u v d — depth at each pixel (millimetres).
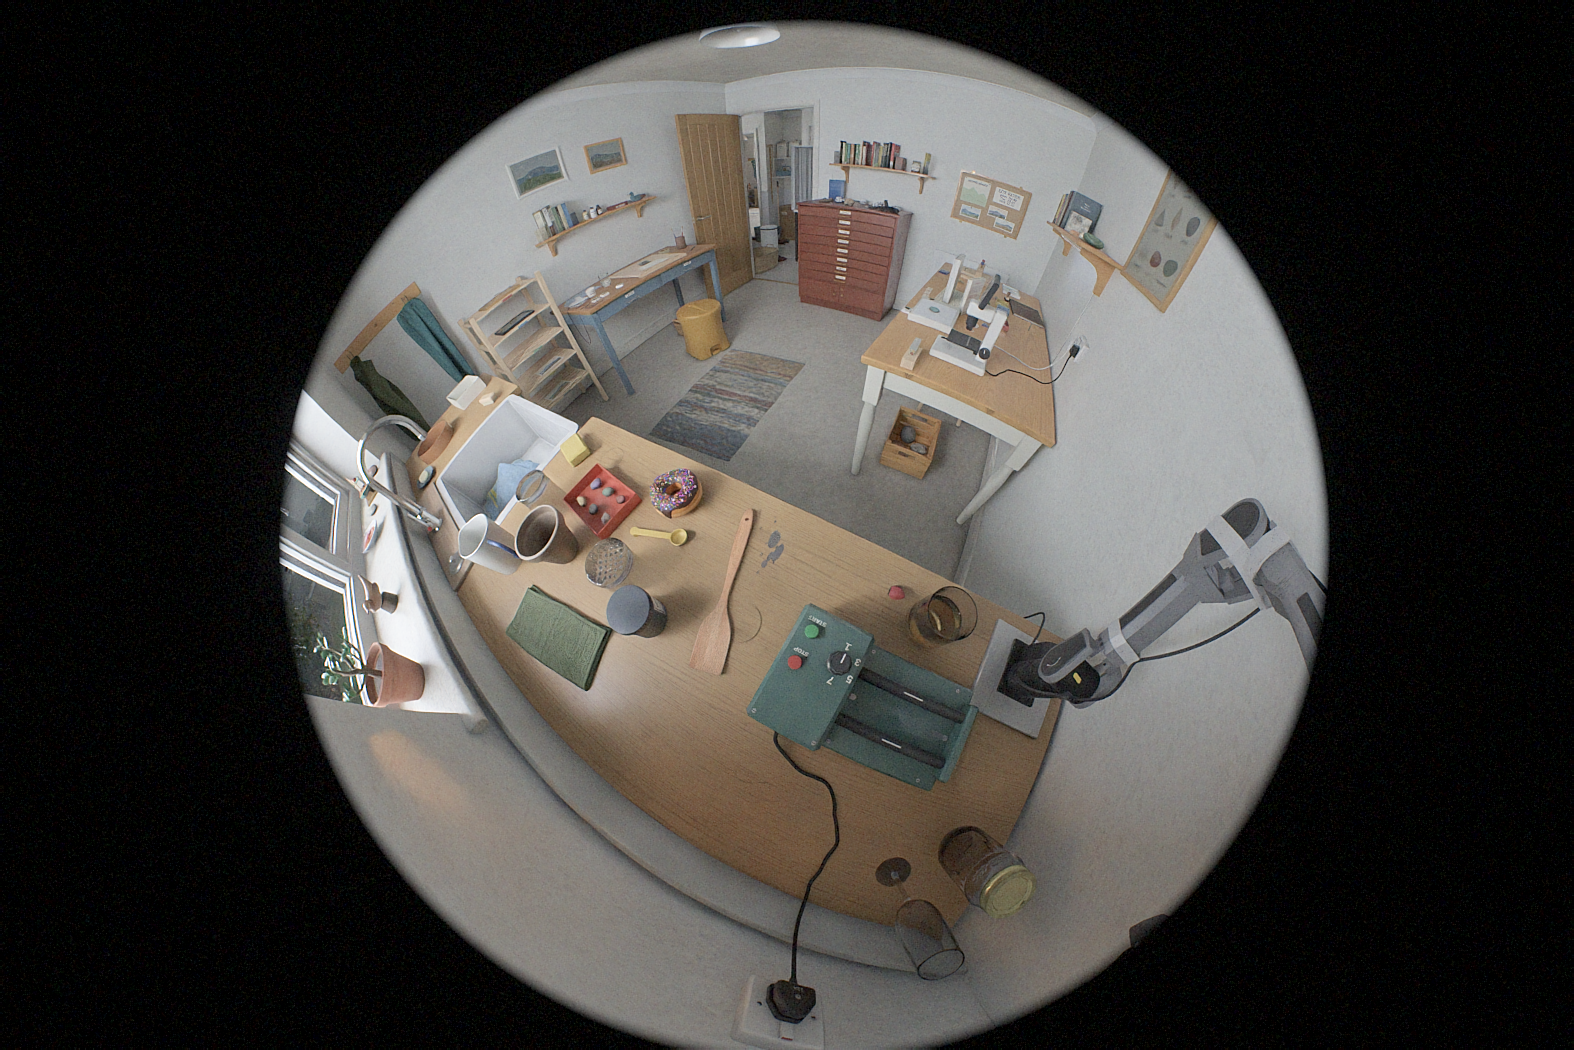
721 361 2176
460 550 404
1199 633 205
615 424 1911
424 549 473
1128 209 372
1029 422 892
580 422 1945
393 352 614
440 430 731
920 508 1613
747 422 1869
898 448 1569
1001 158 956
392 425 800
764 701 350
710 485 593
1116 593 410
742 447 1785
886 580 513
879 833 342
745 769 388
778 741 407
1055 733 399
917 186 1480
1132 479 448
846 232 1830
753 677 448
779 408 1928
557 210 935
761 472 1706
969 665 450
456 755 196
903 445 1709
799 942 199
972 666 449
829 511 1601
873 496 1642
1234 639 144
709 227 2010
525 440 933
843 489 1659
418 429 401
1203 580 164
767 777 383
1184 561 193
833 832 345
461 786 165
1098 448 610
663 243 1888
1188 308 247
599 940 109
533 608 471
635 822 310
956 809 351
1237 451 178
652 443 645
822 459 1745
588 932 112
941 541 1532
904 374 986
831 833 345
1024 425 885
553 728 391
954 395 950
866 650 377
